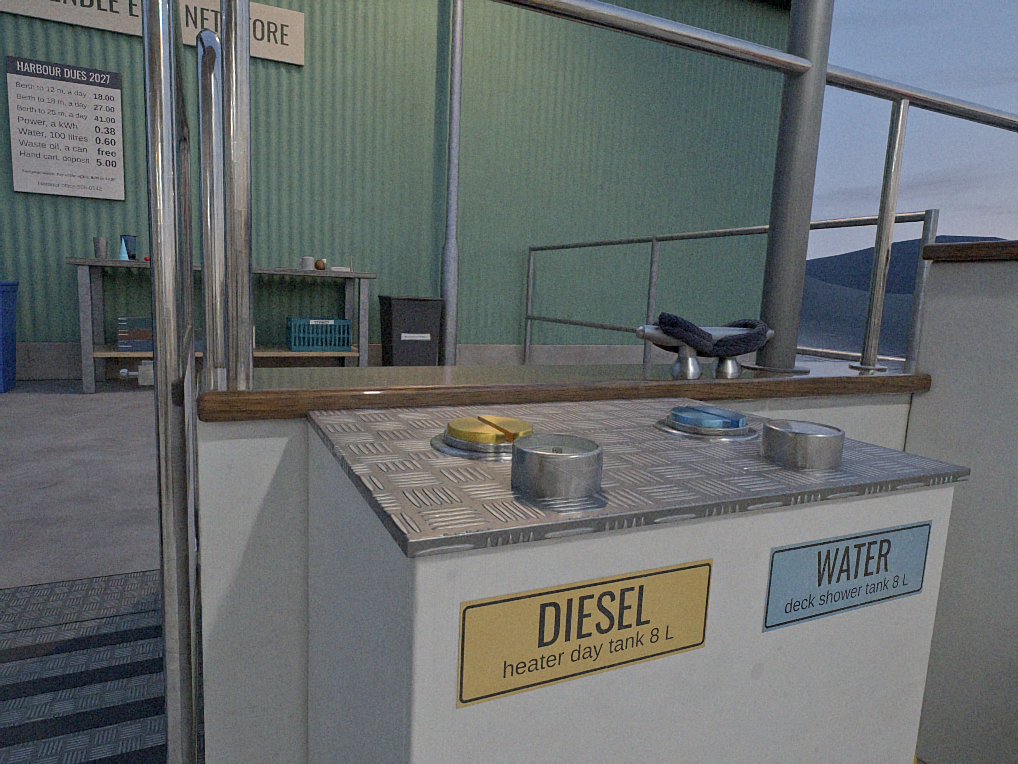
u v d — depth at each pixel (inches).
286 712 26.64
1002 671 36.33
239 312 24.97
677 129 237.92
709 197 248.65
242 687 25.72
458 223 207.64
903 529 18.97
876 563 18.66
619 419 24.86
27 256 162.13
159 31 22.90
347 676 18.96
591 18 29.59
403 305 181.91
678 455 19.60
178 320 24.66
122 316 157.13
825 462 18.71
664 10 228.30
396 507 13.91
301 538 25.84
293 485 25.39
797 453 18.80
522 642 13.85
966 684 38.07
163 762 37.73
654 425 23.88
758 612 16.88
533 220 218.73
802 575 17.37
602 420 24.52
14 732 39.64
